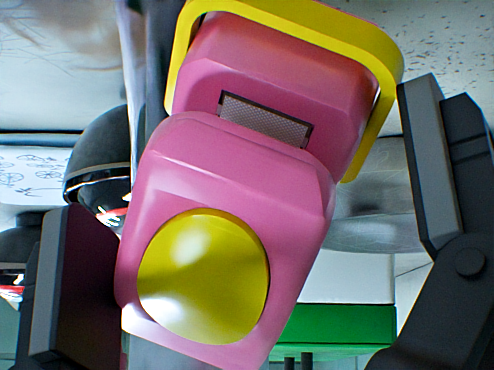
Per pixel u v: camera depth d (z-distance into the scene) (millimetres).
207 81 170
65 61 486
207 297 182
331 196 166
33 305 192
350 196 603
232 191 165
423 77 165
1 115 580
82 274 193
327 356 1053
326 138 172
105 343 194
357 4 413
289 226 167
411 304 1258
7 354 1911
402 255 1136
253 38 166
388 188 591
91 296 194
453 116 163
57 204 785
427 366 133
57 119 587
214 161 162
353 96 167
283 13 163
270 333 187
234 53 165
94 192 490
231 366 218
